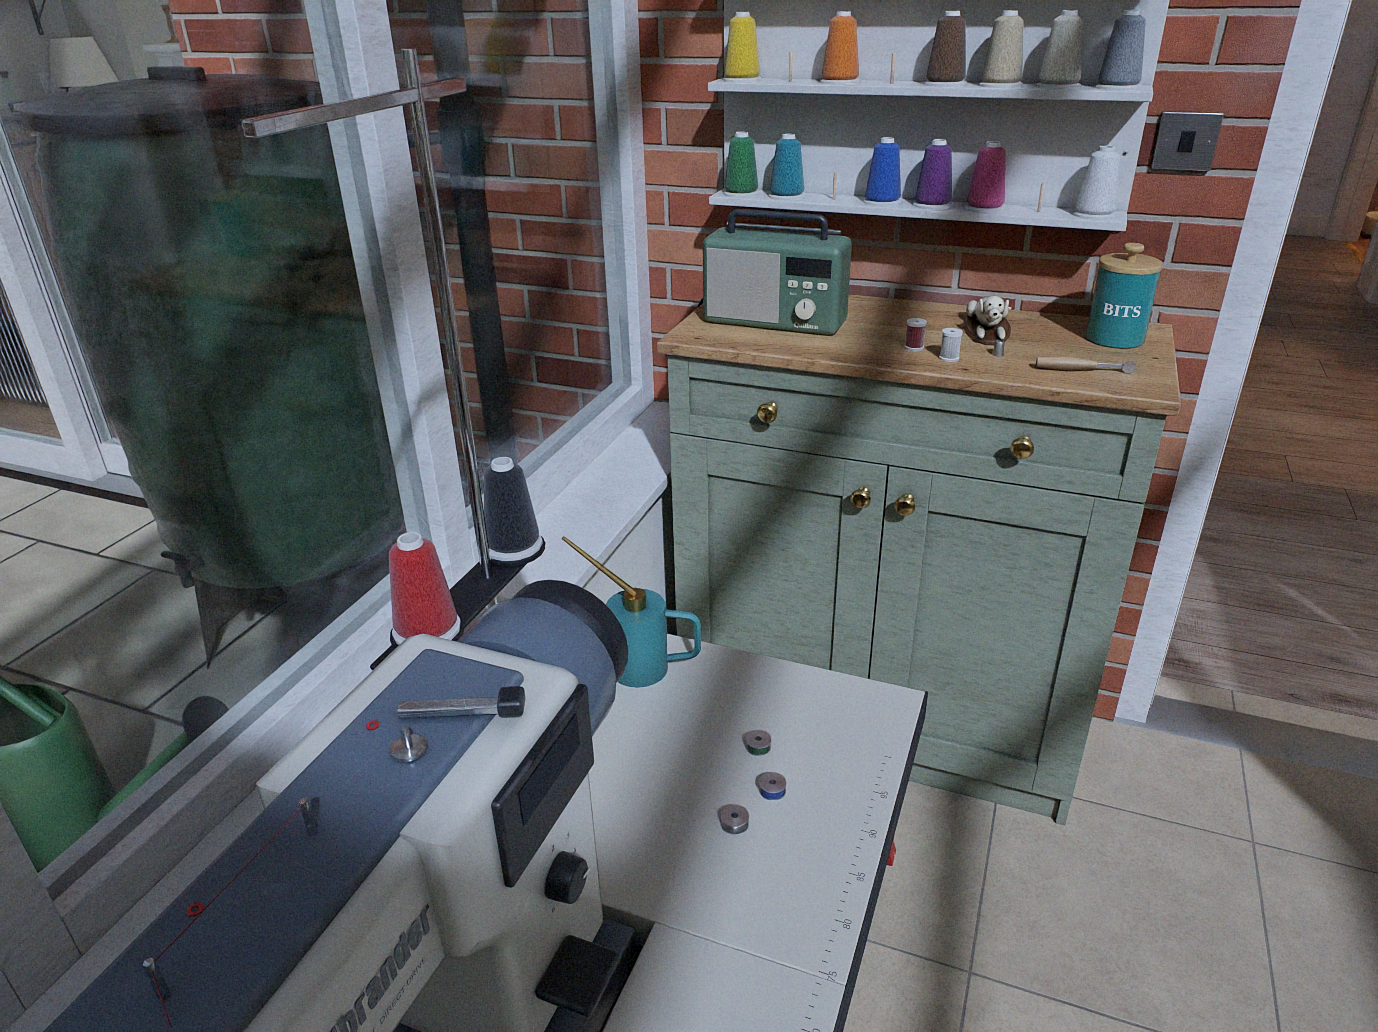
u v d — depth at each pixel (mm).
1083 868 1734
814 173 1736
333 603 2135
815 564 1733
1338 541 2652
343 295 1867
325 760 566
